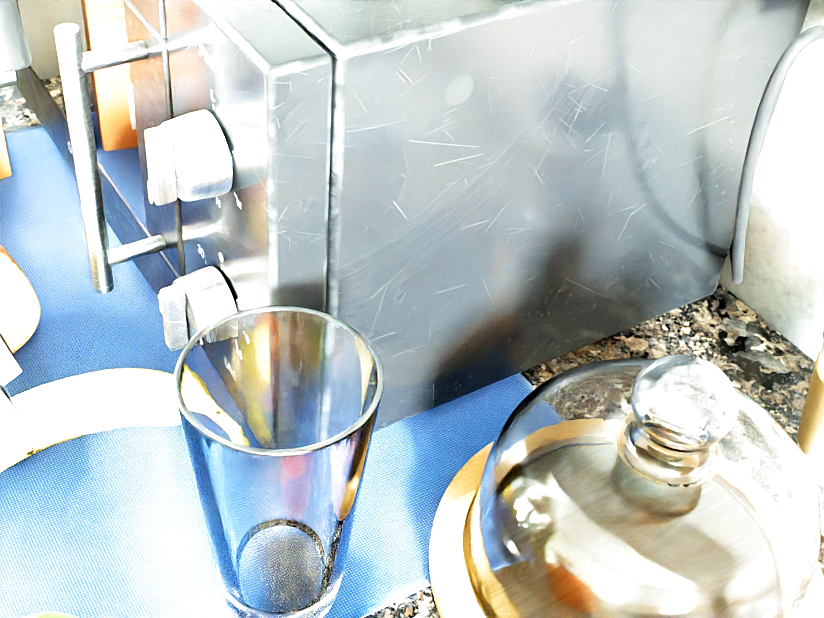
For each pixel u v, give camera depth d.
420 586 0.579
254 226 0.516
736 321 0.754
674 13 0.554
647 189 0.632
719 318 0.755
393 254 0.552
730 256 0.726
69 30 0.544
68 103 0.567
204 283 0.572
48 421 0.614
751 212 0.739
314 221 0.511
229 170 0.514
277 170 0.481
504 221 0.582
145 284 0.744
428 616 0.570
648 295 0.701
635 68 0.563
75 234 0.779
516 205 0.579
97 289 0.647
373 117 0.491
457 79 0.503
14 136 0.861
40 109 0.830
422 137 0.514
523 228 0.594
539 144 0.560
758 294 0.757
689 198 0.660
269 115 0.463
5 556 0.579
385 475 0.635
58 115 0.786
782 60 0.522
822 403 0.613
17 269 0.654
